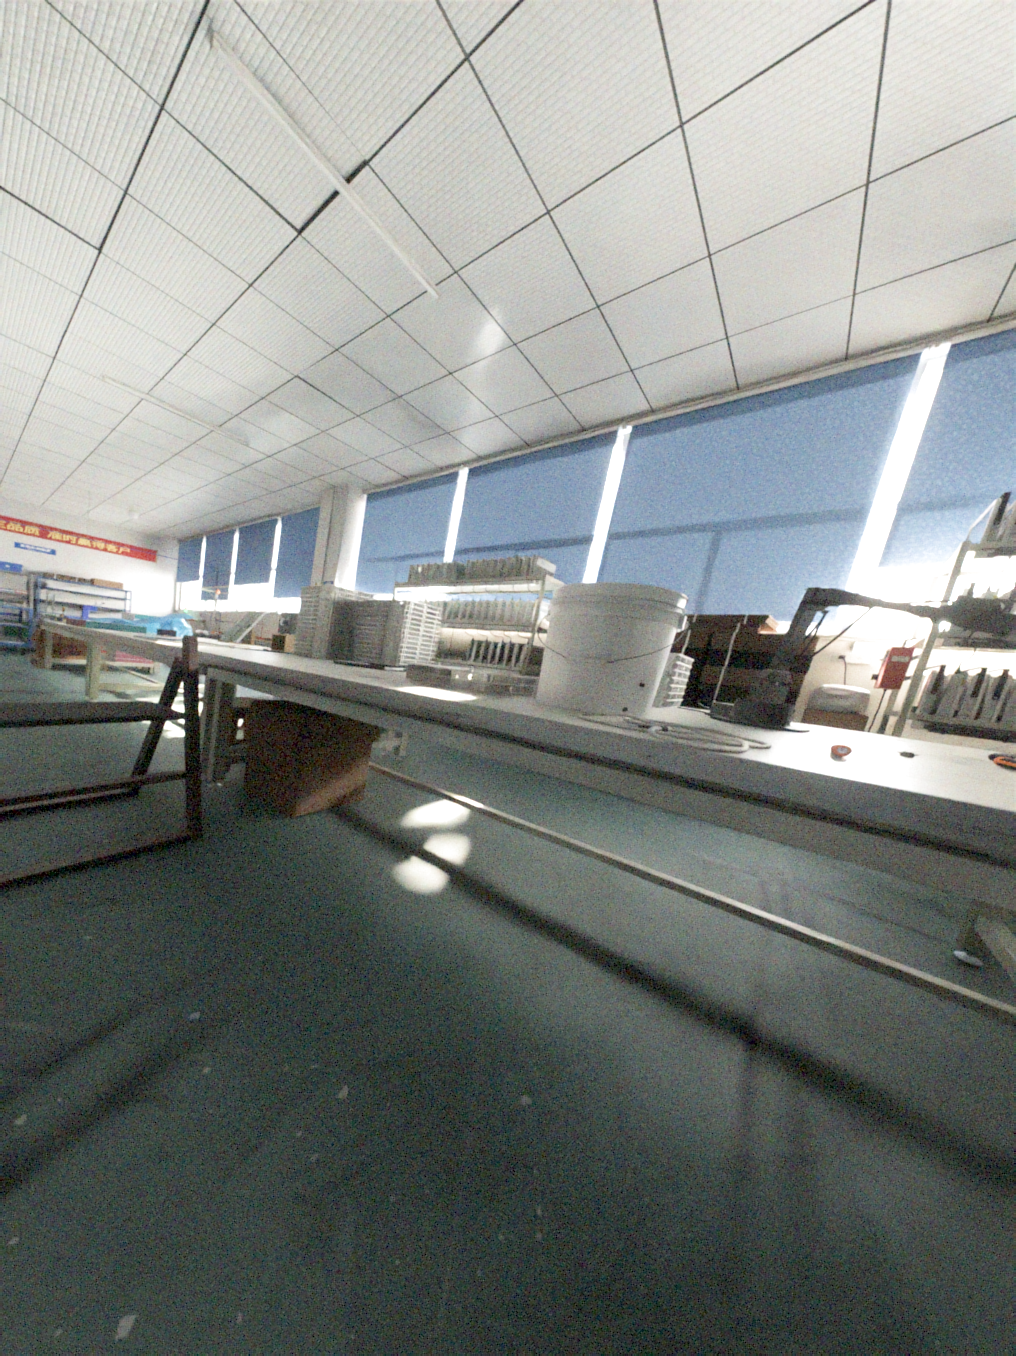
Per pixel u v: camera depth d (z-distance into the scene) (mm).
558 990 814
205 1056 610
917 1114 646
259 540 7629
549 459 3941
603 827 1722
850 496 2622
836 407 2665
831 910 1250
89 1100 538
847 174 1708
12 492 7762
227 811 1460
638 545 3429
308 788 1484
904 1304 437
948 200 1756
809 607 967
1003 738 1698
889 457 2608
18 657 5454
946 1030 825
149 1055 603
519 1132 558
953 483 2353
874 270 2071
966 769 639
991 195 1723
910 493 2458
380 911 997
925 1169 569
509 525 4220
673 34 1393
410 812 1645
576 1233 464
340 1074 607
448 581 3984
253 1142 513
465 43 1467
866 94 1479
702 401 3104
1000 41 1331
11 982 695
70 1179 460
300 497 6261
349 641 2288
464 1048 670
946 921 1263
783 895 1310
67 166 2019
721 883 1343
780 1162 558
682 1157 550
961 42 1342
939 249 1945
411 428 4002
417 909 1022
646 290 2316
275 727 1490
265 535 7485
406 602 2046
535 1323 397
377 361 3130
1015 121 1504
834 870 1551
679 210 1907
